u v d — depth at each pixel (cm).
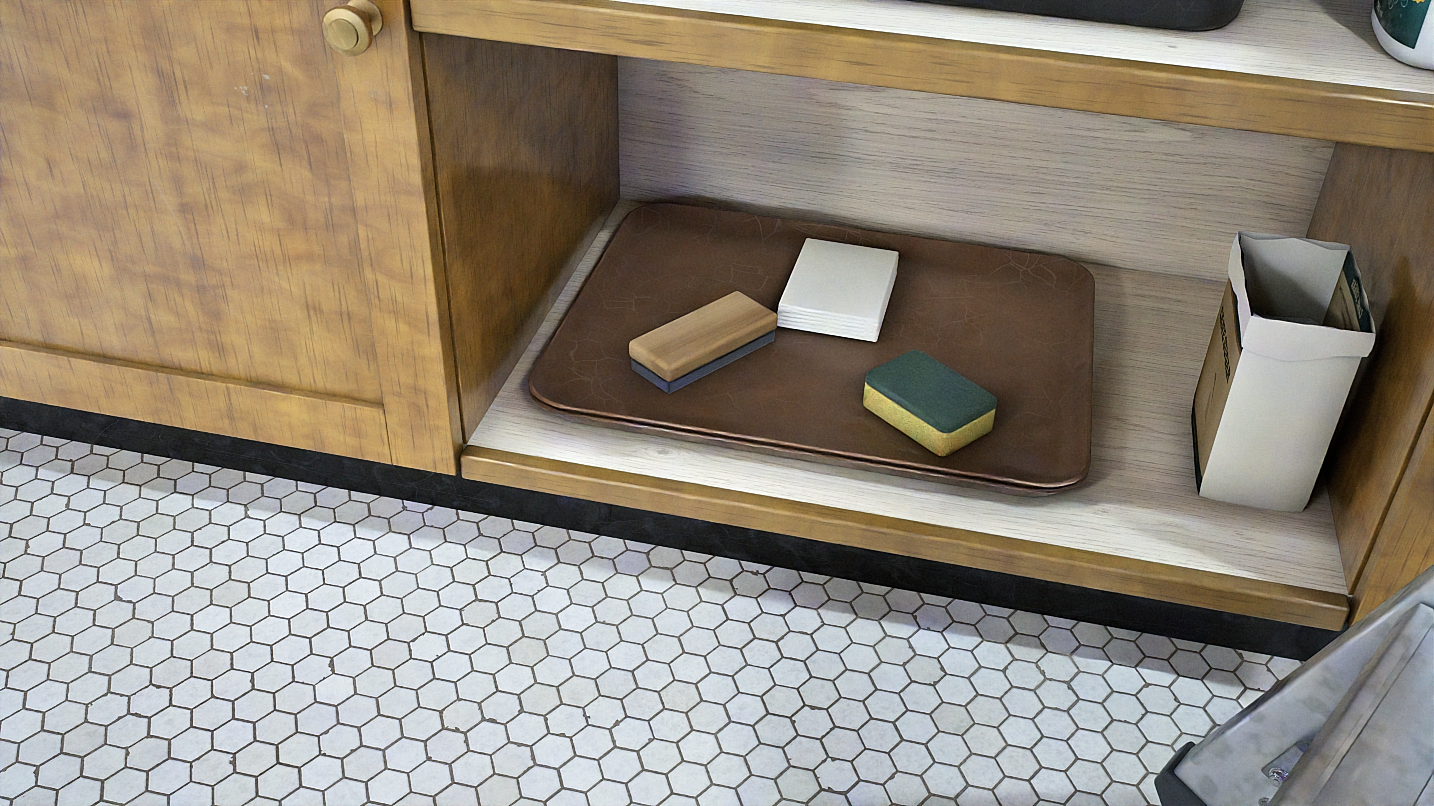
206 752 98.8
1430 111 77.0
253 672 105.0
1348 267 105.5
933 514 105.5
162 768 97.5
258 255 102.3
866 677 106.5
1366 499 99.0
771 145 137.5
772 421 112.7
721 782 98.1
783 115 135.3
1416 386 92.1
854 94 132.4
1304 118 78.8
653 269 131.6
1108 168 131.0
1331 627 99.5
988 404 110.2
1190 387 120.4
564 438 111.7
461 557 116.0
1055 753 101.1
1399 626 72.4
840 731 102.1
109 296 108.1
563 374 116.9
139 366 111.3
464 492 119.2
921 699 104.9
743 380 117.3
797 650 108.6
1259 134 125.8
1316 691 80.7
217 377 110.4
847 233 135.7
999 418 114.1
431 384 104.8
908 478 109.0
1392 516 93.4
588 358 119.2
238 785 96.5
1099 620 111.5
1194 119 80.2
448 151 97.4
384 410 107.7
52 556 114.5
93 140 99.6
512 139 109.9
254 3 90.1
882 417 113.1
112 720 100.8
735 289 129.2
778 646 108.9
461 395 107.8
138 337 110.0
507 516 119.8
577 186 129.2
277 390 109.3
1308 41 84.3
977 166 133.8
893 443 110.9
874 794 97.6
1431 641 71.0
